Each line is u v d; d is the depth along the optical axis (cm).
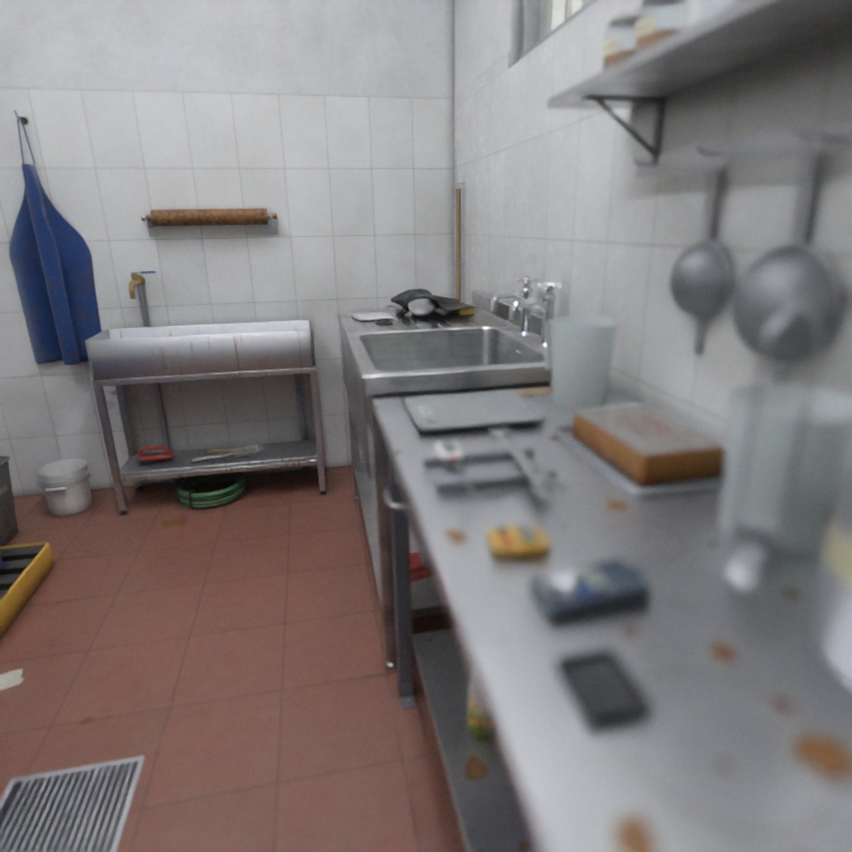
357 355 165.5
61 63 240.2
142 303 272.3
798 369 90.5
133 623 195.8
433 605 170.1
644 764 45.7
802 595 65.8
